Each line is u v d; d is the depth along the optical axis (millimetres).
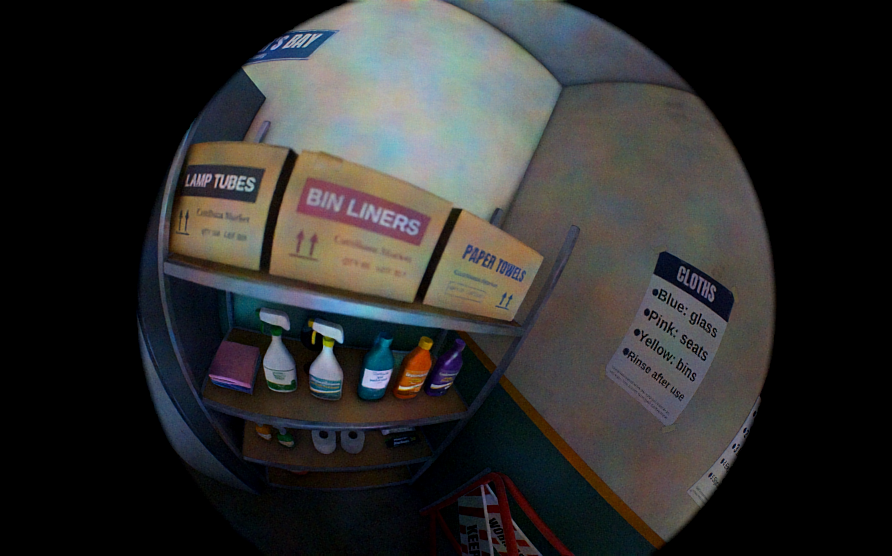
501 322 558
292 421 354
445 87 439
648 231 360
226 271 174
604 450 351
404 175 580
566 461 427
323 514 506
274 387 384
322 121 345
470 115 543
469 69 409
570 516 312
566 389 511
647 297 362
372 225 309
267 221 216
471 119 554
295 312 601
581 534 233
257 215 194
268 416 312
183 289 153
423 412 631
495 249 457
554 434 494
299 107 266
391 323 835
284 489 494
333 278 316
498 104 547
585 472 363
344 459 612
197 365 213
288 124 284
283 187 230
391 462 714
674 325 286
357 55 221
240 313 462
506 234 452
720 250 156
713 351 169
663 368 291
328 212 261
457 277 448
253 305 490
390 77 343
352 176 251
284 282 254
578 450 414
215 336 361
